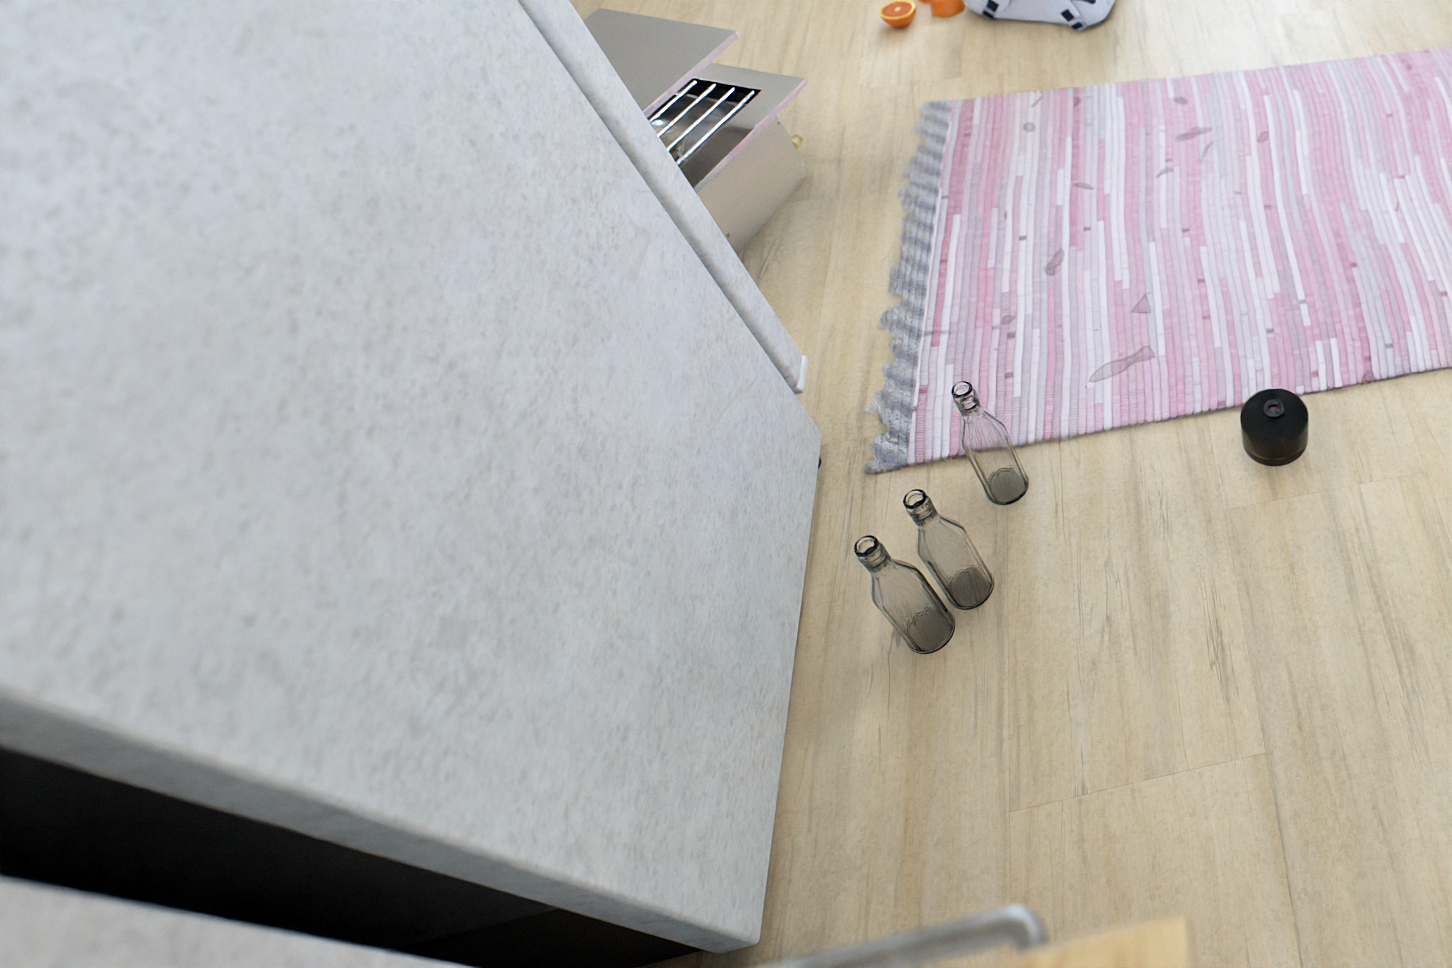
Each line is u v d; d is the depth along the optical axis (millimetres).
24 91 463
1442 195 1784
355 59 665
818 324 1575
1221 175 1813
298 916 670
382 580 615
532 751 720
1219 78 2015
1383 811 1105
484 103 790
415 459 658
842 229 1721
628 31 1568
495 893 724
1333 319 1583
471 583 689
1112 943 343
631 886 806
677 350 1030
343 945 498
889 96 1977
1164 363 1520
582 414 848
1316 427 1451
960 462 1405
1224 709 1178
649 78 1485
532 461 774
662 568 931
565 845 737
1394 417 1464
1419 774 1132
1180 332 1560
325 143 629
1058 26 2150
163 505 493
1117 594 1274
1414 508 1362
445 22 761
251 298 560
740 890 971
